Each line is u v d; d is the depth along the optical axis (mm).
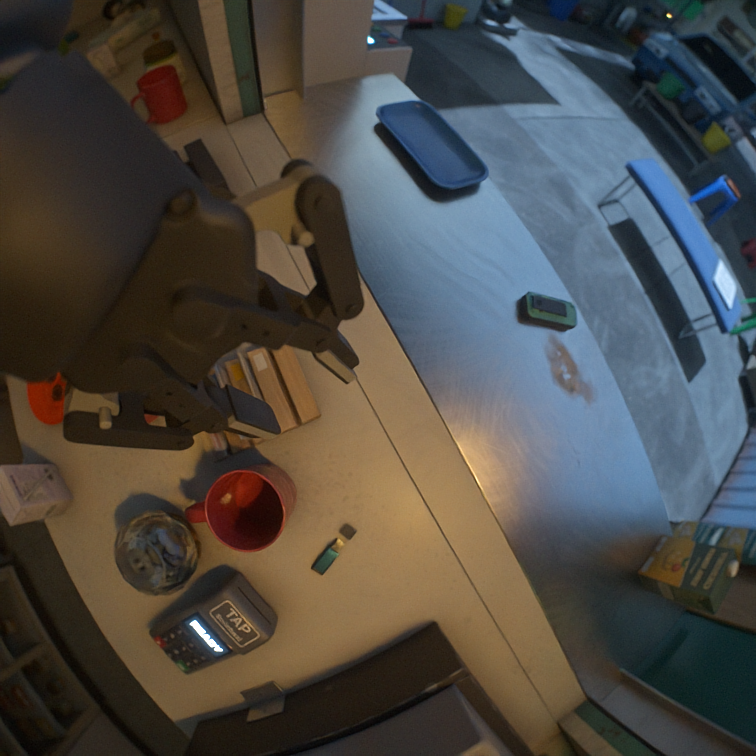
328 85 508
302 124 477
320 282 129
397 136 476
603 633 406
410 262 457
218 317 86
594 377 479
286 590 353
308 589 358
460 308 457
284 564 359
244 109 448
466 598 387
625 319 1652
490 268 479
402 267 453
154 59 355
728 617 357
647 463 473
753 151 4309
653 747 202
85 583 297
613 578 426
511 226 503
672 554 403
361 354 421
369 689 288
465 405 433
